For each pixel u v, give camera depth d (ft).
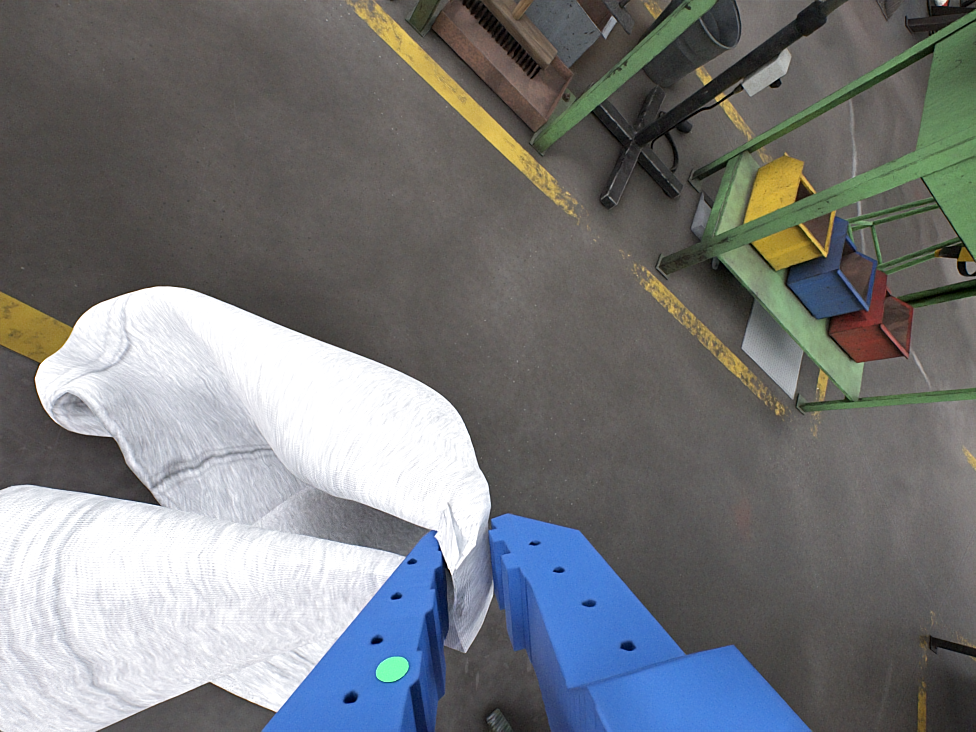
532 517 4.446
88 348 0.708
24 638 0.313
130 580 0.308
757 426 6.490
